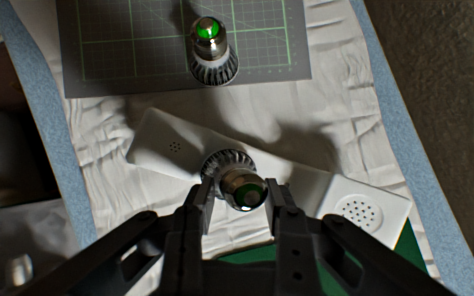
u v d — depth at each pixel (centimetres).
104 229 19.2
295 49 19.8
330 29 20.2
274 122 19.8
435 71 21.6
